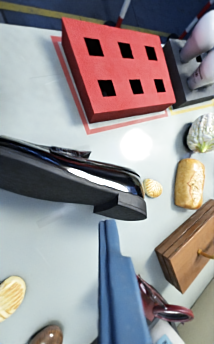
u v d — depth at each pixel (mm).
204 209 358
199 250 288
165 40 1493
